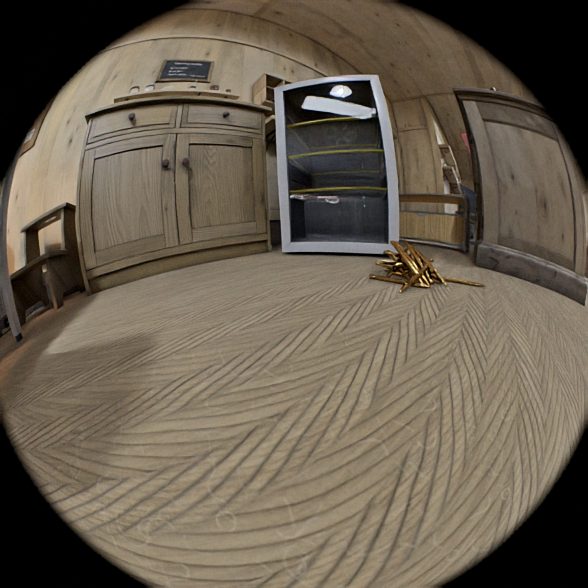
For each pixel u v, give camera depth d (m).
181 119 0.506
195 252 0.784
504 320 0.178
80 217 0.382
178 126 0.515
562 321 0.111
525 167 0.230
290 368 0.155
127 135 0.384
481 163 0.417
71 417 0.065
